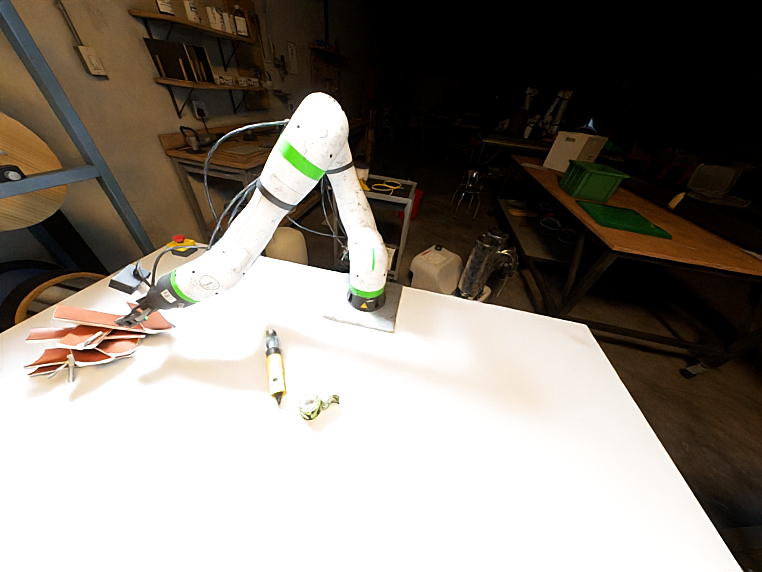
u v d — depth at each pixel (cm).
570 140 293.4
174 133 196.0
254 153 208.6
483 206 434.7
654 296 265.9
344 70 489.2
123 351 66.0
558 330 96.1
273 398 64.7
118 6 151.3
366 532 47.3
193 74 172.8
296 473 53.1
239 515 47.3
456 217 381.9
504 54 1263.6
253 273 103.5
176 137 197.5
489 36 1306.1
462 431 63.3
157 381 65.1
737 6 904.1
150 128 180.5
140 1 160.9
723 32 385.3
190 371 68.0
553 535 49.9
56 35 130.6
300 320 86.3
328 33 398.0
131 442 54.4
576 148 265.7
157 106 182.0
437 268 200.1
